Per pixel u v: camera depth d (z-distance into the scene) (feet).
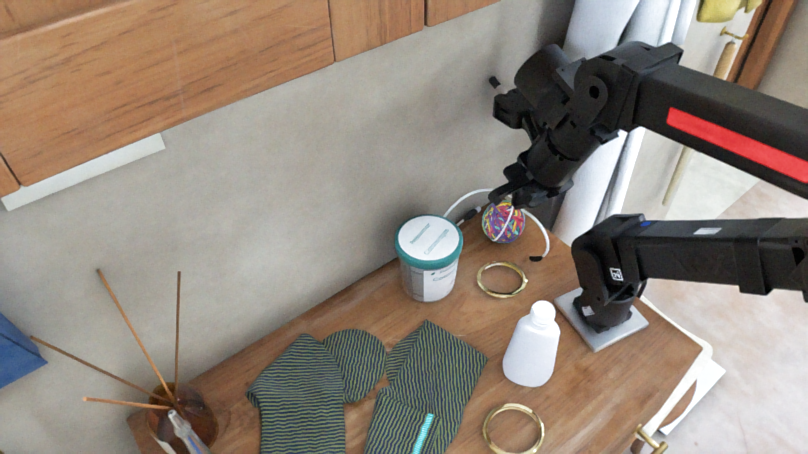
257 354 2.204
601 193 2.890
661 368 2.137
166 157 1.523
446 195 2.531
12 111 0.714
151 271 1.714
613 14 2.049
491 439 1.952
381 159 2.105
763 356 5.246
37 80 0.713
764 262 1.470
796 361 5.197
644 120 1.602
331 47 0.988
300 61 0.962
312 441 1.944
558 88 1.861
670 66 1.586
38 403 1.716
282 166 1.813
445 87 2.100
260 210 1.862
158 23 0.772
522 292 2.409
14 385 1.618
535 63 1.894
